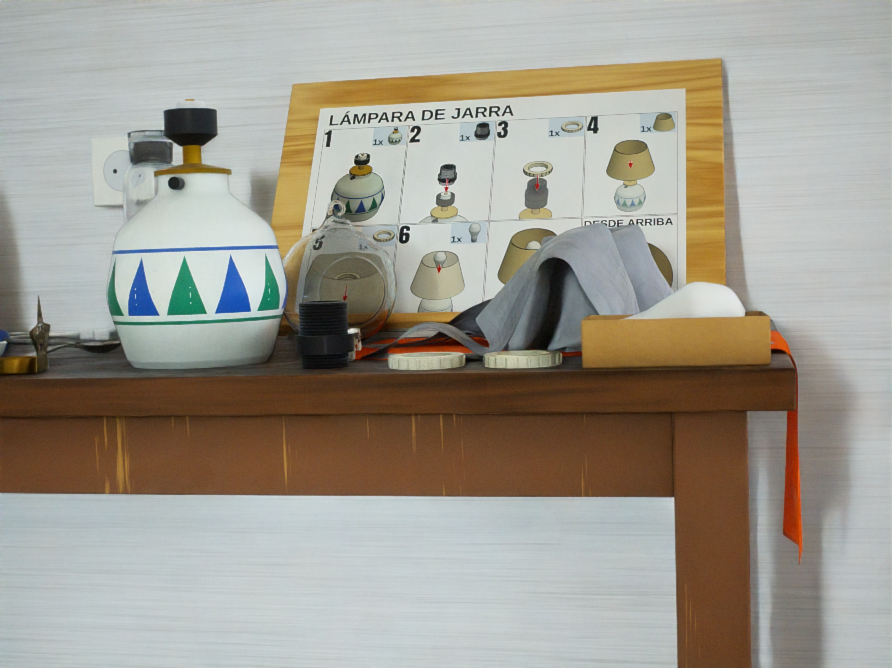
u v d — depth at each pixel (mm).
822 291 1566
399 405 1020
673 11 1578
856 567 1577
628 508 1628
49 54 1742
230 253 1126
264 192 1694
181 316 1115
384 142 1578
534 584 1658
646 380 981
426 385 1015
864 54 1538
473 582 1674
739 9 1563
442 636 1687
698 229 1448
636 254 1258
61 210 1753
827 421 1574
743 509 1005
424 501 1679
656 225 1458
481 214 1508
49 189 1755
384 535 1693
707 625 1017
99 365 1200
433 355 1096
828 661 1591
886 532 1568
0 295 1780
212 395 1050
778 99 1561
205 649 1754
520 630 1666
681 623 1021
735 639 1013
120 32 1719
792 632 1598
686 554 1016
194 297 1111
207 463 1108
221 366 1139
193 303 1112
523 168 1524
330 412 1032
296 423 1090
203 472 1109
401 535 1689
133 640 1773
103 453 1127
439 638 1688
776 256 1573
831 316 1565
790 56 1555
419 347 1280
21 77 1752
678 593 1020
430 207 1525
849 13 1539
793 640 1598
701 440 1009
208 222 1126
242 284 1127
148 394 1061
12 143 1762
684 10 1576
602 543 1638
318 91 1633
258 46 1682
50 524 1787
